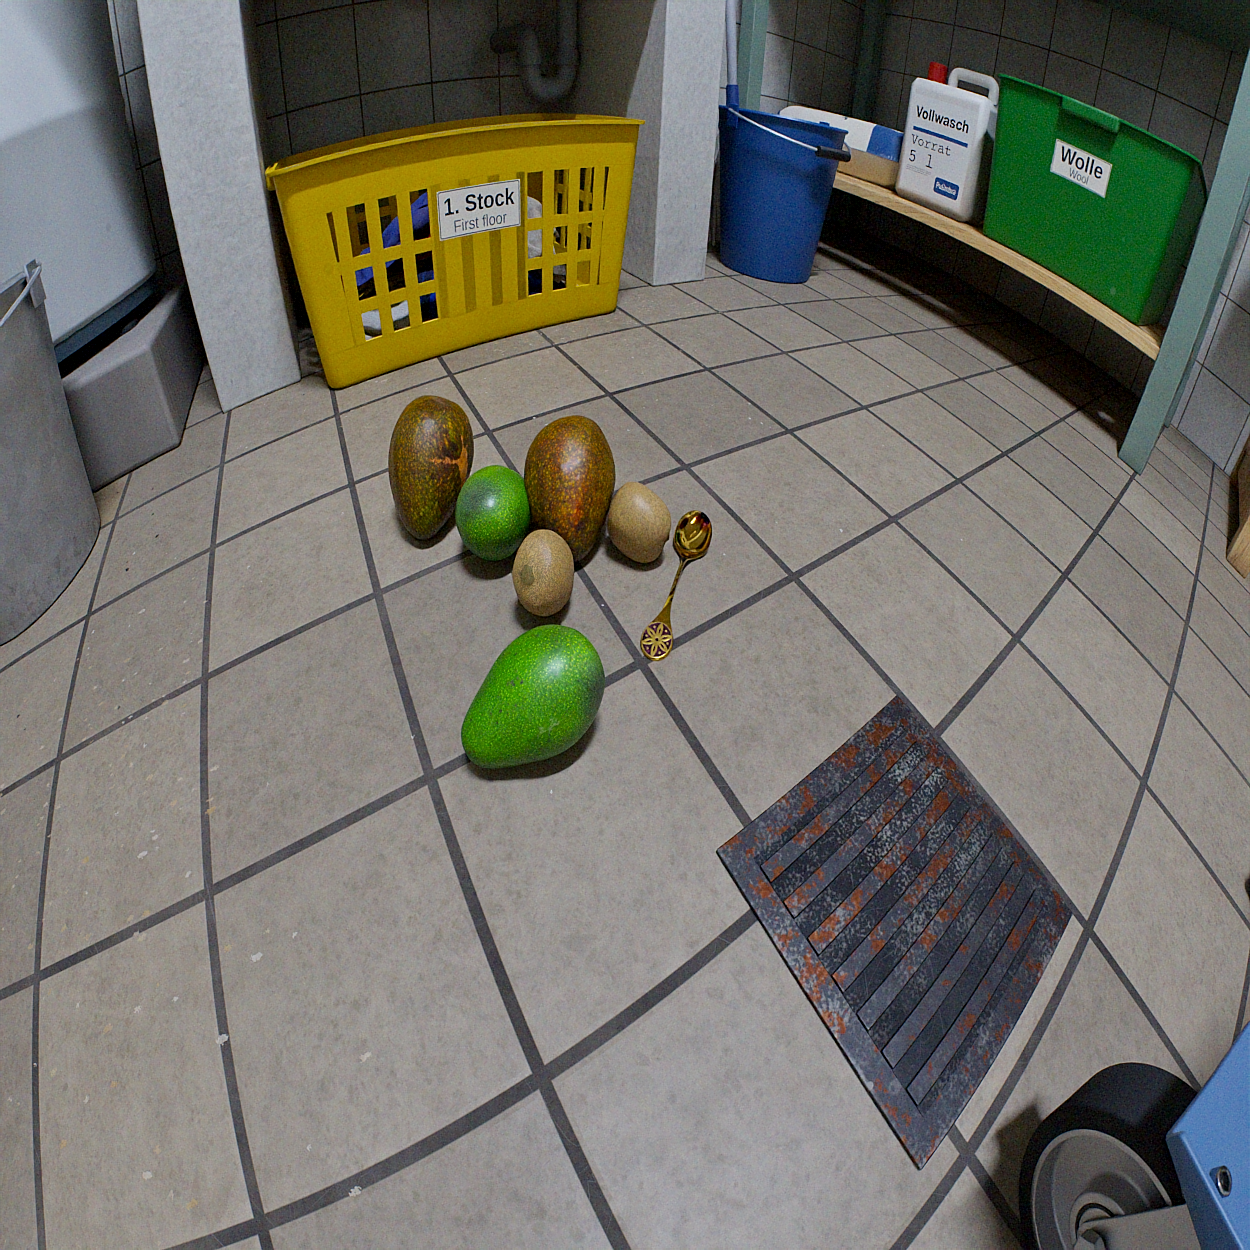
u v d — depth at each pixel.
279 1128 0.175
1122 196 0.530
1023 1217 0.148
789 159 0.788
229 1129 0.168
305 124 0.740
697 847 0.277
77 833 0.238
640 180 0.795
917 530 0.463
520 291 0.665
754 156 0.809
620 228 0.685
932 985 0.224
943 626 0.386
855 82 1.293
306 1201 0.159
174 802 0.265
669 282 0.874
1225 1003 0.183
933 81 0.778
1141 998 0.202
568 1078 0.206
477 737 0.276
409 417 0.387
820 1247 0.160
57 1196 0.117
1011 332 0.999
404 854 0.265
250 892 0.241
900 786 0.295
